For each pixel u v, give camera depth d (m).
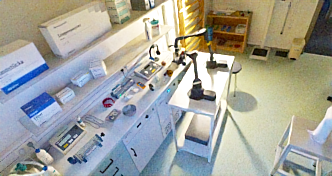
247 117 2.651
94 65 1.658
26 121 1.366
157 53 2.563
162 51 2.695
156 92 2.008
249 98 2.927
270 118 2.575
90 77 1.671
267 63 3.550
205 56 2.351
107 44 1.925
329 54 3.472
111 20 1.713
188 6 2.956
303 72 3.196
